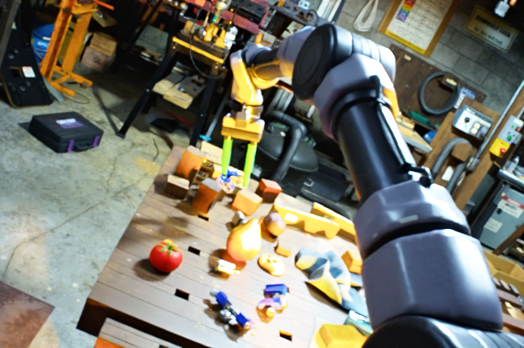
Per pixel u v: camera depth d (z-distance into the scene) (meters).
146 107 4.214
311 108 5.449
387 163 0.468
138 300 0.768
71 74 4.137
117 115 3.859
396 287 0.364
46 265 2.004
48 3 4.232
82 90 3.990
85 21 3.980
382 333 0.348
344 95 0.555
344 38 0.595
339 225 1.330
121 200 2.757
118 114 3.887
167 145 3.785
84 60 4.597
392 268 0.375
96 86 4.230
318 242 1.276
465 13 5.129
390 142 0.491
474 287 0.351
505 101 5.462
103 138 3.367
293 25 5.162
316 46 0.618
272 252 1.115
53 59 3.671
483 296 0.351
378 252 0.395
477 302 0.345
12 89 3.133
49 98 3.411
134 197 2.855
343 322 0.984
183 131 4.225
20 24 3.701
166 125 4.154
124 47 4.921
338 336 0.879
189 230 1.034
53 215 2.333
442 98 5.443
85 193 2.644
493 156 3.480
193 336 0.753
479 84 5.396
